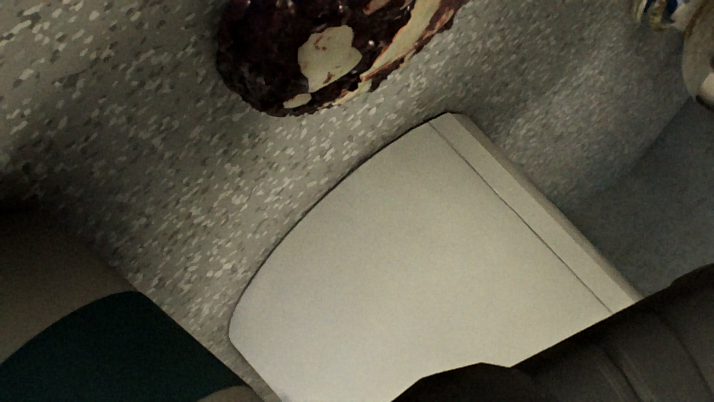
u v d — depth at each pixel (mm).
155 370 324
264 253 501
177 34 339
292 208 487
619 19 602
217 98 381
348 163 494
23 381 319
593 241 903
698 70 575
